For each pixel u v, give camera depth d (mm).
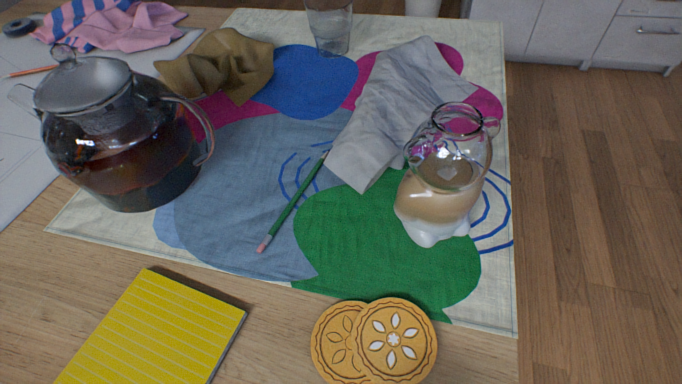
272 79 585
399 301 334
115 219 429
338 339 321
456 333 321
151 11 741
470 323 325
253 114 533
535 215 1414
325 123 509
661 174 1493
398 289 349
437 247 374
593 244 1320
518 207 1443
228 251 390
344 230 396
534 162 1582
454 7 2505
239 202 431
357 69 585
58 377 315
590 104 1789
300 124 511
